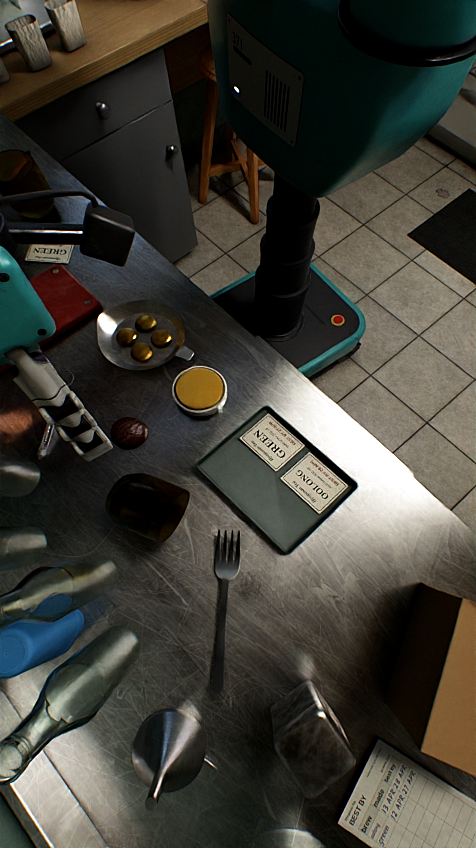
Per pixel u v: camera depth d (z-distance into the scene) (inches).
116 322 23.59
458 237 68.11
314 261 66.70
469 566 19.47
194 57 57.47
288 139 23.01
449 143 73.77
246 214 69.87
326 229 68.81
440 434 57.20
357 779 16.64
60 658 18.24
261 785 16.75
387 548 19.73
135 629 18.61
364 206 70.41
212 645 18.40
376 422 57.78
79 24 32.05
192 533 19.96
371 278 65.63
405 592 19.10
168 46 53.93
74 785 16.76
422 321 63.06
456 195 71.19
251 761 17.01
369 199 70.91
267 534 19.44
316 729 14.77
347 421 21.82
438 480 55.11
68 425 9.80
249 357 23.05
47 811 15.16
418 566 19.47
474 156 72.17
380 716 17.52
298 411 22.00
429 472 55.47
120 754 17.09
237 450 21.15
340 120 20.06
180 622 18.70
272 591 19.12
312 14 17.04
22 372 8.12
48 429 21.27
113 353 22.96
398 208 70.26
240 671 18.07
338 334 51.66
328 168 22.84
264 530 19.76
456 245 67.52
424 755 17.07
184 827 16.32
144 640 18.46
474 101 64.04
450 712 14.24
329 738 14.69
